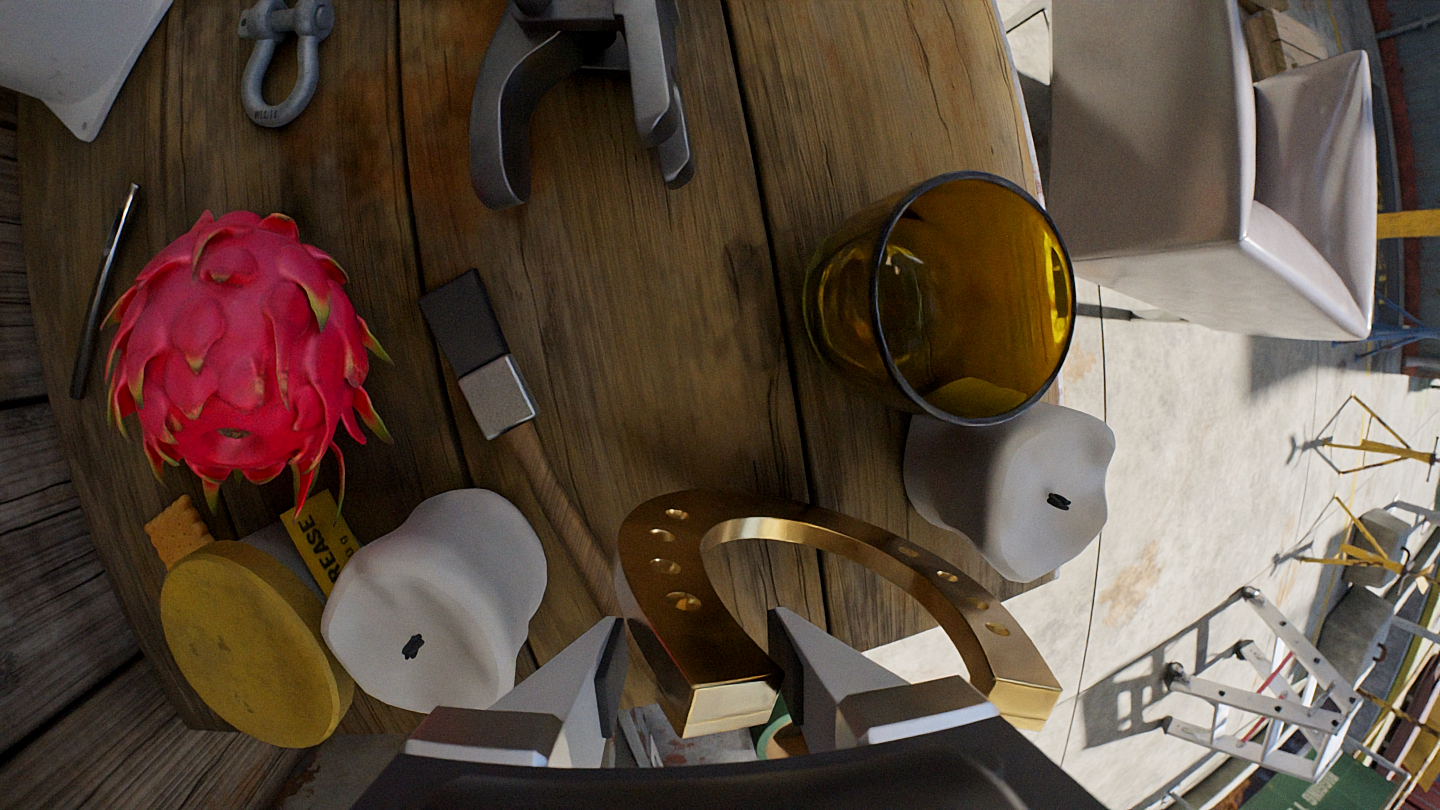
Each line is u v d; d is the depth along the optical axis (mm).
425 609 144
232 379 106
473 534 173
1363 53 486
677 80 165
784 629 105
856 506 234
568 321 200
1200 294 707
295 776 274
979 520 169
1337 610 2067
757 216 205
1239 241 474
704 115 194
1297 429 1590
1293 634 1351
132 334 89
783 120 199
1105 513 175
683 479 219
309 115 163
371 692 141
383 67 166
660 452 215
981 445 180
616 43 168
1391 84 1427
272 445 130
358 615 139
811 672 80
